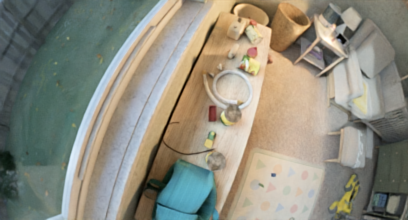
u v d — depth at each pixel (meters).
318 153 1.224
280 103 1.359
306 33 1.406
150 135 0.505
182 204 0.435
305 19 1.119
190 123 0.655
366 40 0.746
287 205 1.071
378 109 0.835
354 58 0.894
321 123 1.317
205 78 0.695
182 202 0.436
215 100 0.669
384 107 0.755
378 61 0.760
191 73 0.795
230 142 0.637
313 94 1.410
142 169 0.526
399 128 0.700
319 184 1.120
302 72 1.482
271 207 1.071
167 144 0.626
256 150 1.223
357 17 0.642
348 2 0.689
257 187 1.129
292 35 1.195
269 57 1.472
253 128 1.283
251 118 0.670
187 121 0.657
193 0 0.503
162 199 0.432
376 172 0.999
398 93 0.569
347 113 1.339
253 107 0.685
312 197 1.082
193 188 0.459
